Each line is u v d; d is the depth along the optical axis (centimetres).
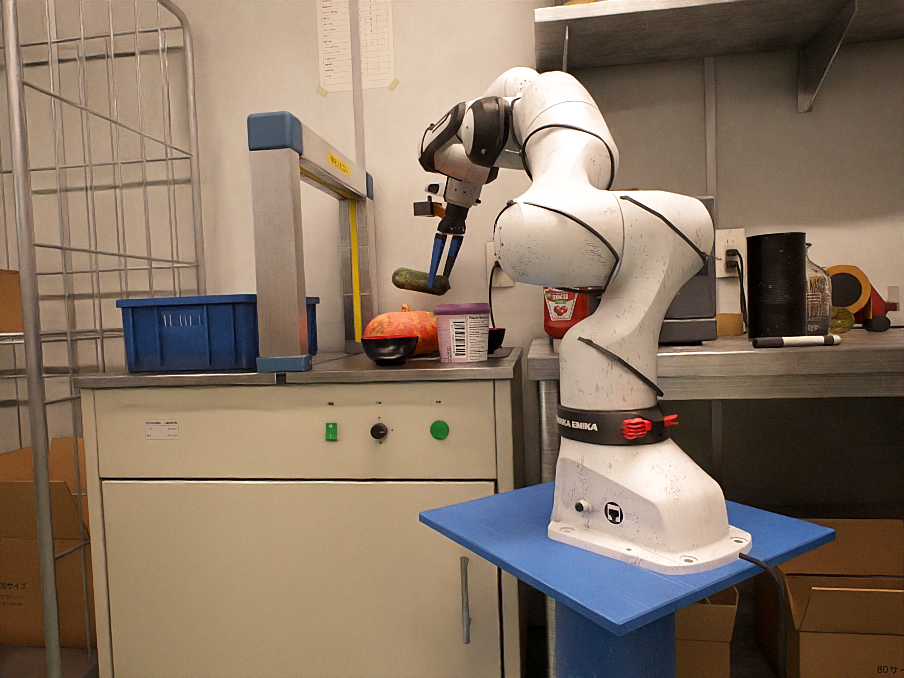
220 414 113.3
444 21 159.1
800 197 148.7
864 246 147.2
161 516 115.8
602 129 74.8
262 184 108.8
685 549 58.9
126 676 118.6
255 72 167.2
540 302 159.1
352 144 164.3
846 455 150.1
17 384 178.2
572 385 68.1
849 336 119.7
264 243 109.3
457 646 108.6
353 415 109.5
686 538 59.0
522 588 123.0
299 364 109.3
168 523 115.7
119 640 118.5
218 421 113.4
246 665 114.8
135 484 116.3
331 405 110.0
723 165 150.9
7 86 108.7
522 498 81.1
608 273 66.9
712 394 98.5
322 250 166.9
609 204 65.5
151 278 146.3
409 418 108.0
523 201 65.8
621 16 127.3
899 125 144.8
